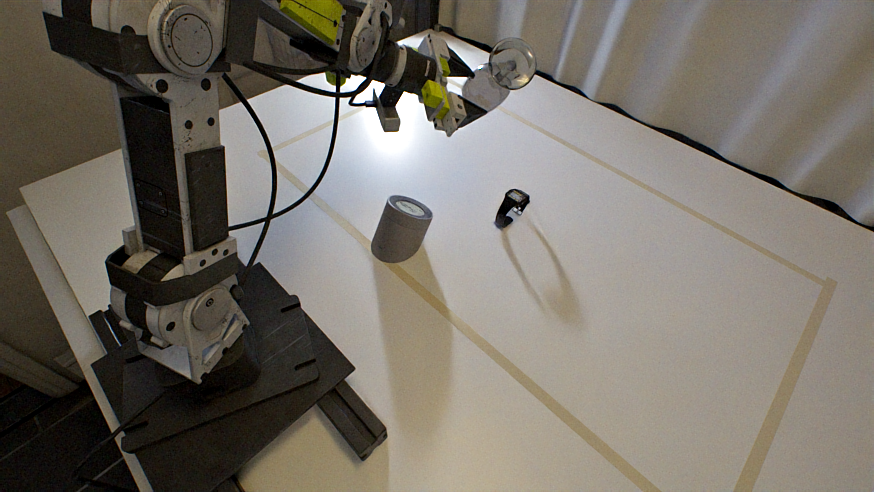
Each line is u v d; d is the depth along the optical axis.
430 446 0.479
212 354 0.396
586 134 0.903
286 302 0.531
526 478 0.461
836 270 0.679
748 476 0.472
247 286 0.556
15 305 1.101
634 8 0.829
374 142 0.851
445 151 0.842
